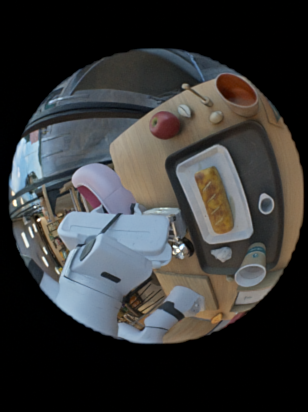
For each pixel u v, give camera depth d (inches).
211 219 10.97
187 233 15.32
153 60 13.16
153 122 10.80
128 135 16.50
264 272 6.53
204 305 16.21
